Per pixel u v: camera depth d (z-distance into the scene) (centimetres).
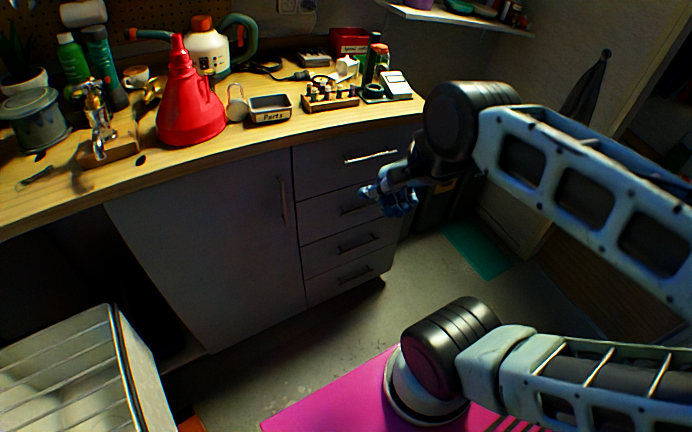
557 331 164.5
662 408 21.9
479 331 46.8
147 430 39.1
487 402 39.7
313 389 109.3
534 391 32.7
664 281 19.9
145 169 43.1
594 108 125.4
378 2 90.1
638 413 23.6
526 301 170.4
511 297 168.8
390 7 87.2
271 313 103.6
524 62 139.3
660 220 18.7
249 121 59.6
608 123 123.3
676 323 201.6
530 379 32.8
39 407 37.3
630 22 99.6
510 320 159.4
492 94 28.2
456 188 169.6
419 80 136.0
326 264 106.9
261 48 79.5
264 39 78.0
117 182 39.4
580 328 170.8
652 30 95.5
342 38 84.0
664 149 271.8
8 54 27.8
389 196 47.7
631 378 27.4
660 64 99.7
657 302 208.2
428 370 44.9
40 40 34.5
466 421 62.7
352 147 77.7
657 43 96.1
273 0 71.8
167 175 46.3
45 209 30.8
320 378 112.8
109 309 46.2
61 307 58.0
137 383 44.6
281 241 83.6
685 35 93.9
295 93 71.4
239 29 62.2
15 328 37.3
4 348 30.9
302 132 62.9
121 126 42.9
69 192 34.2
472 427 62.3
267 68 72.7
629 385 26.9
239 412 93.7
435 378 44.4
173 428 53.1
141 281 94.1
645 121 274.6
